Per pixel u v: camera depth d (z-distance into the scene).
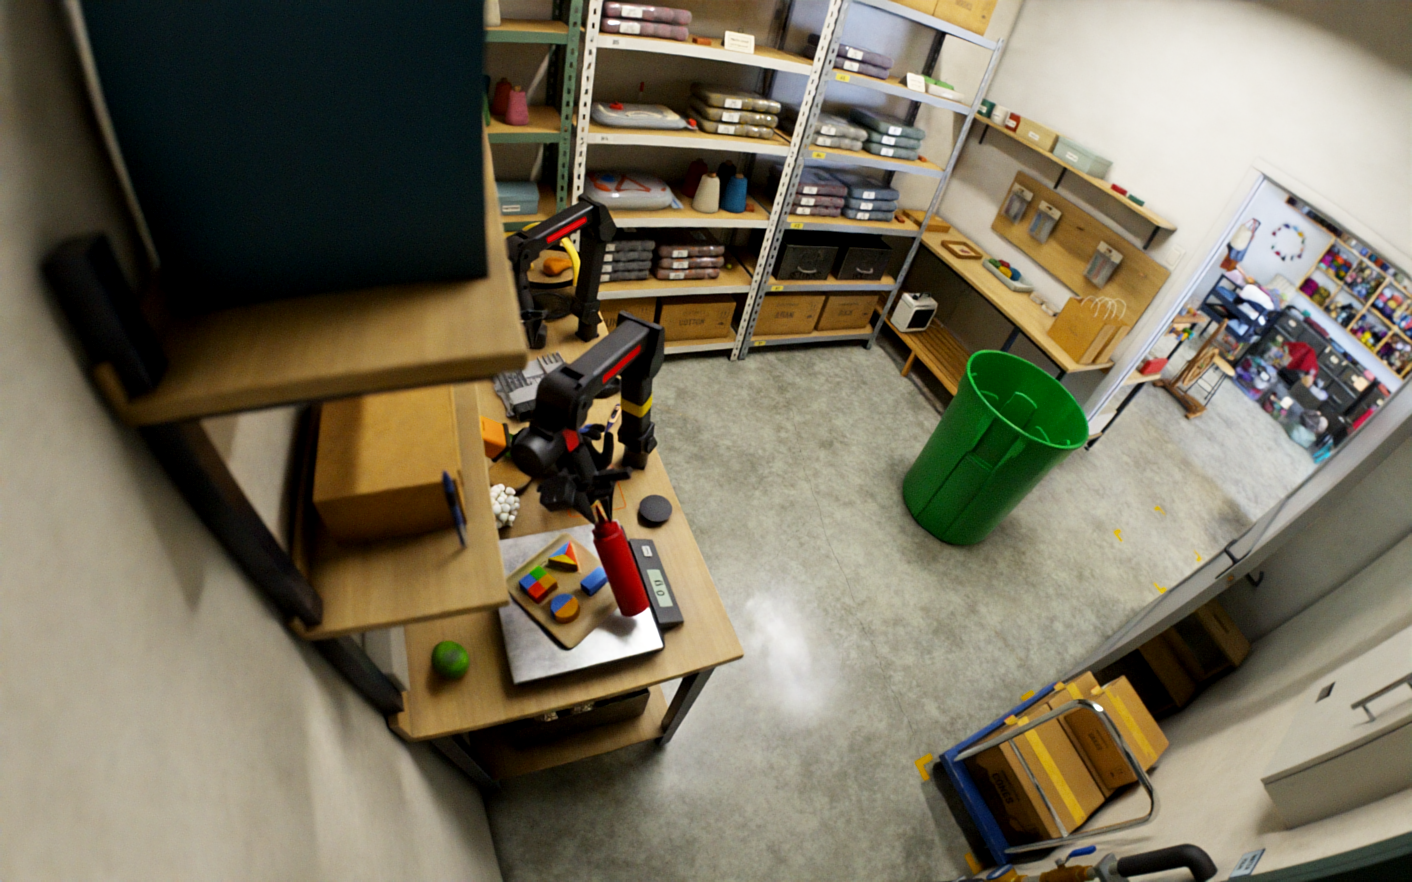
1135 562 2.637
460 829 0.975
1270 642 1.647
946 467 2.291
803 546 2.335
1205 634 2.090
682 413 2.778
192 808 0.226
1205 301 5.045
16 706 0.125
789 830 1.503
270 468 0.496
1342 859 0.397
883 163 2.500
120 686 0.201
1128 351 2.387
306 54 0.233
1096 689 1.528
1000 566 2.450
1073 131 2.409
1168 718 1.798
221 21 0.198
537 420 0.791
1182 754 1.306
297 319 0.321
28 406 0.166
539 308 1.682
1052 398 2.318
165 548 0.280
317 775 0.426
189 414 0.264
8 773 0.108
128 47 0.179
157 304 0.278
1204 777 1.033
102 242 0.197
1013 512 2.734
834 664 1.962
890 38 2.420
